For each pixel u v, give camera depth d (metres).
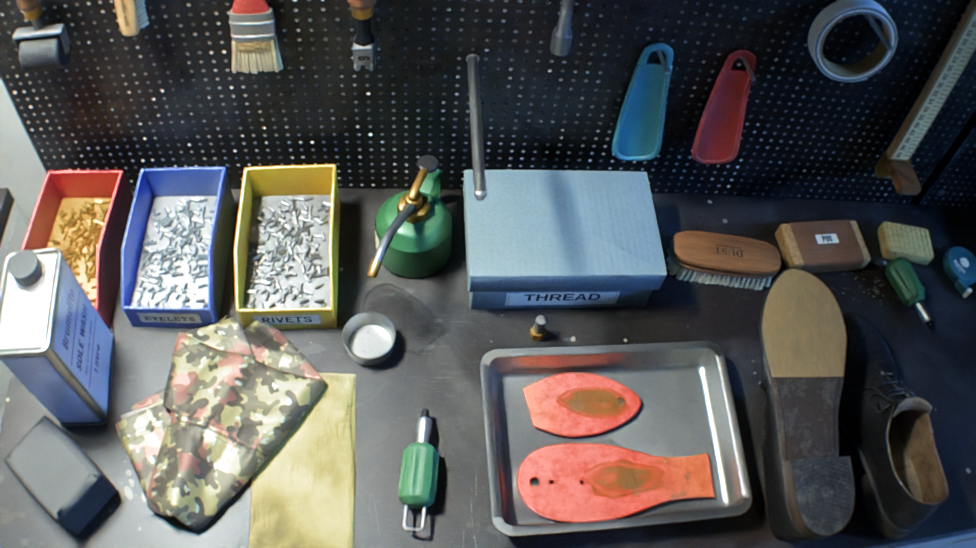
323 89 0.808
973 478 0.816
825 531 0.693
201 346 0.815
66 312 0.685
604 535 0.764
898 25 0.742
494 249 0.835
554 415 0.814
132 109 0.807
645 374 0.854
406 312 0.874
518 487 0.772
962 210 1.028
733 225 0.972
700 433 0.823
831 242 0.939
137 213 0.840
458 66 0.803
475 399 0.829
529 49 0.777
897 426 0.821
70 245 0.846
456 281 0.899
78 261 0.841
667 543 0.764
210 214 0.888
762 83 0.822
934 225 1.007
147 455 0.752
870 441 0.788
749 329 0.897
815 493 0.706
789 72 0.807
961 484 0.812
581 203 0.874
